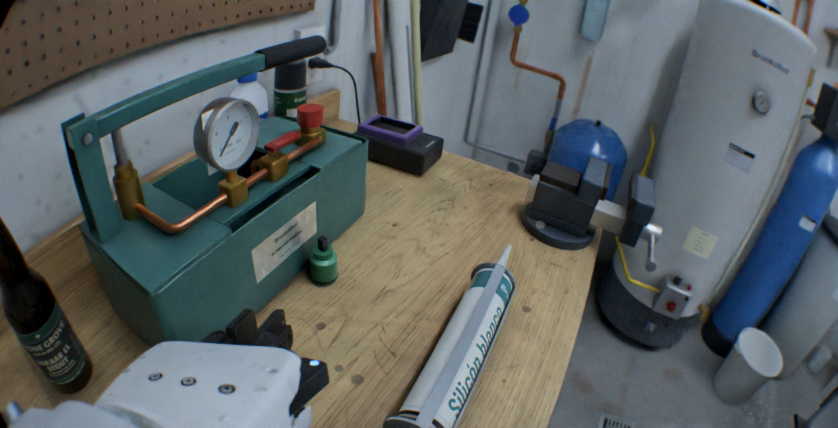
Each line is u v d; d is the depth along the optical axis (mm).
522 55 1790
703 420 1293
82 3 300
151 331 323
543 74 1679
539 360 441
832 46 995
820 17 974
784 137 997
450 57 1428
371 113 1091
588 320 1749
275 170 420
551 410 386
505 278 477
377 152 752
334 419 352
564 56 1704
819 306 1191
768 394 1373
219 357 188
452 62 1462
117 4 350
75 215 415
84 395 289
